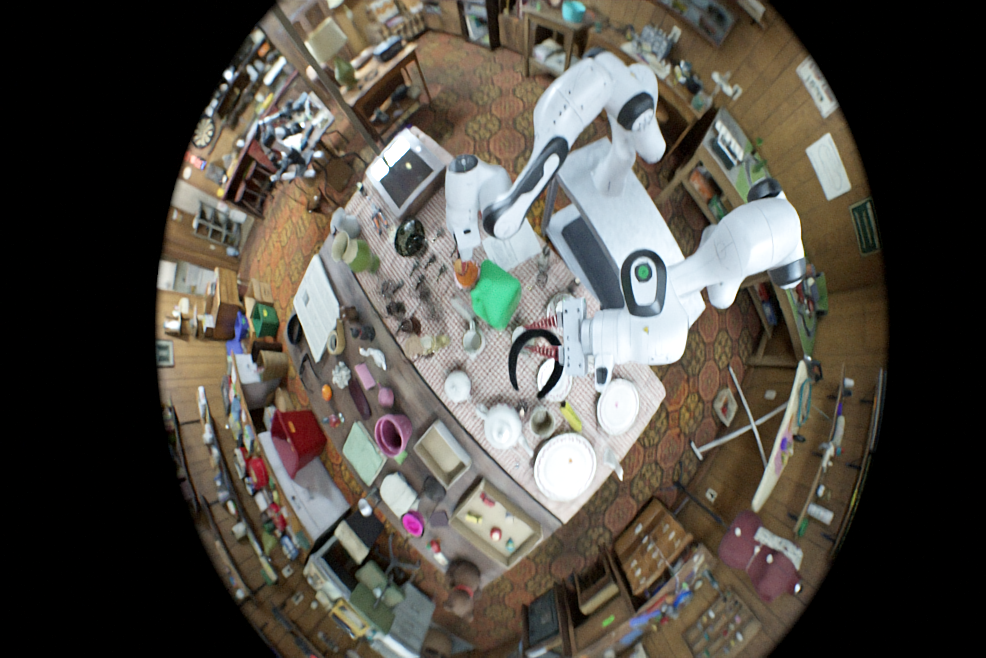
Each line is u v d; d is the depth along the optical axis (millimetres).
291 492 962
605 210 887
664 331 301
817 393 603
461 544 773
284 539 746
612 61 283
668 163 1650
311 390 803
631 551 1197
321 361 811
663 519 1183
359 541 1110
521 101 1673
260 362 1236
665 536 1057
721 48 508
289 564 658
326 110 906
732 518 874
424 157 776
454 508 784
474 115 1662
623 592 934
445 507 784
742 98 663
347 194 1625
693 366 1552
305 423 1337
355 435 778
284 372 1501
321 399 801
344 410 801
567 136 354
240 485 619
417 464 793
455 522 744
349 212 849
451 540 774
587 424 805
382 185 838
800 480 482
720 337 1565
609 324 357
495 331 821
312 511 1049
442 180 822
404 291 828
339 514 1292
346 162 1649
